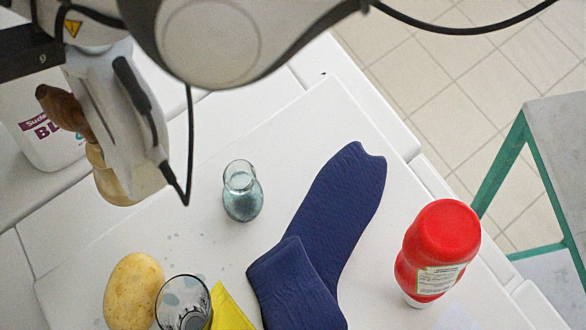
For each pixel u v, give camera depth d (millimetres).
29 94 608
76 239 685
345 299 623
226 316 611
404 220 664
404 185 686
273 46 267
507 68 1944
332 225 654
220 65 265
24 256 677
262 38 260
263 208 676
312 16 264
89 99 423
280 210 674
